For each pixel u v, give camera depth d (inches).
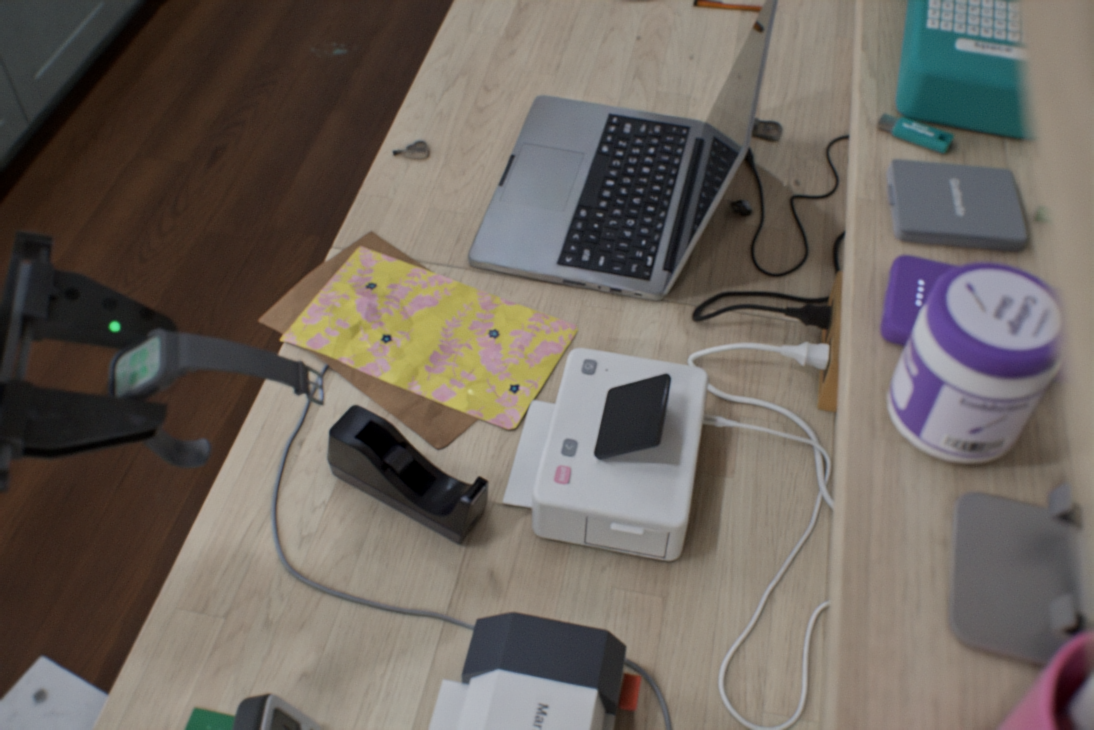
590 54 57.49
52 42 95.66
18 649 66.83
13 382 23.21
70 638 67.38
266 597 36.36
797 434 41.29
